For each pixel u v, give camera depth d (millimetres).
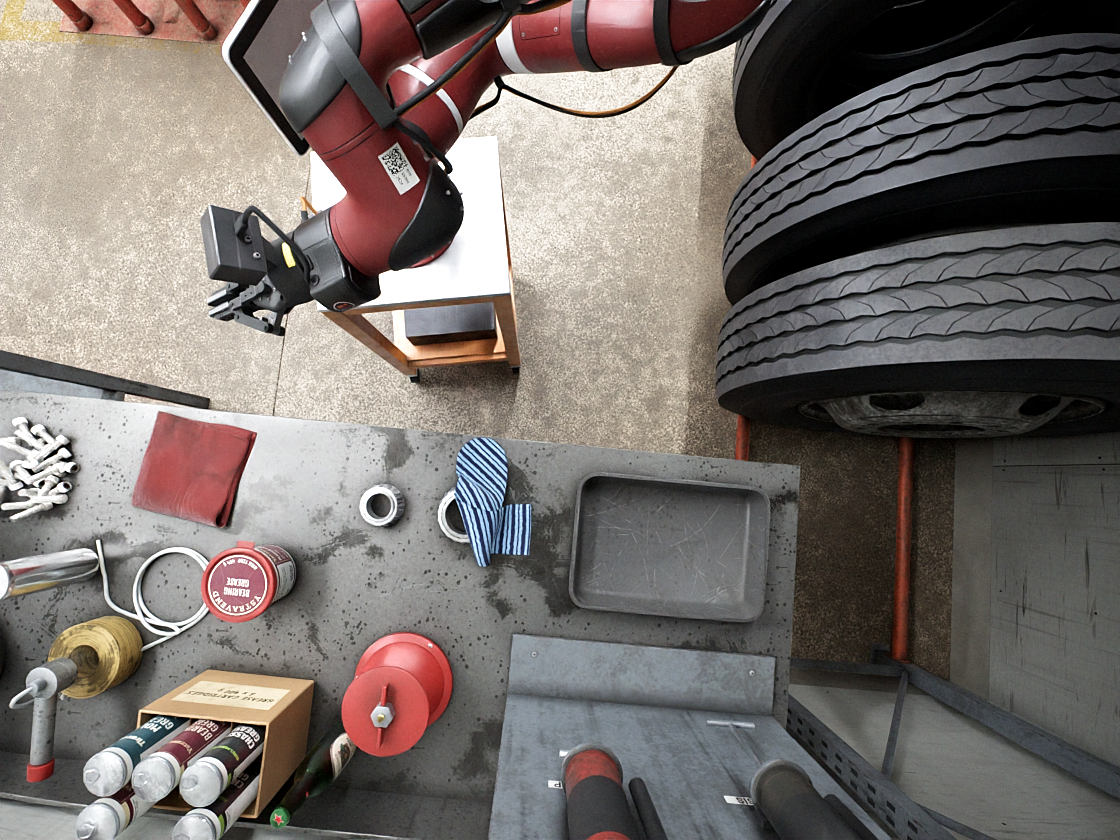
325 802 797
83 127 1884
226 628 858
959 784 1081
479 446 889
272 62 527
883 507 1789
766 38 1271
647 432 1804
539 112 1911
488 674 857
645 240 1869
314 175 1049
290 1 512
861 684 1633
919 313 871
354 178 449
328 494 882
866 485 1796
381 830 749
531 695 849
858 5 1141
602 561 874
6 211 1851
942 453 1809
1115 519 1286
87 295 1825
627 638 865
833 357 962
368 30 383
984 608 1633
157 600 861
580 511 840
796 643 1742
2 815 729
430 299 1028
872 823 586
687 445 1801
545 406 1808
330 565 870
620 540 877
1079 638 1342
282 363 1811
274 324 580
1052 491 1453
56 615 857
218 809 627
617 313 1842
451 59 676
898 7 1652
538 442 894
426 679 829
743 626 869
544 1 430
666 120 1914
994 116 839
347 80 392
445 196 489
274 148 1885
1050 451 1470
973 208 922
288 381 1805
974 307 828
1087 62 799
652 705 850
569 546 878
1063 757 1105
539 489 887
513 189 1881
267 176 1875
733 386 1236
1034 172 837
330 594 866
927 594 1763
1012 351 796
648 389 1818
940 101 887
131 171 1871
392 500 853
